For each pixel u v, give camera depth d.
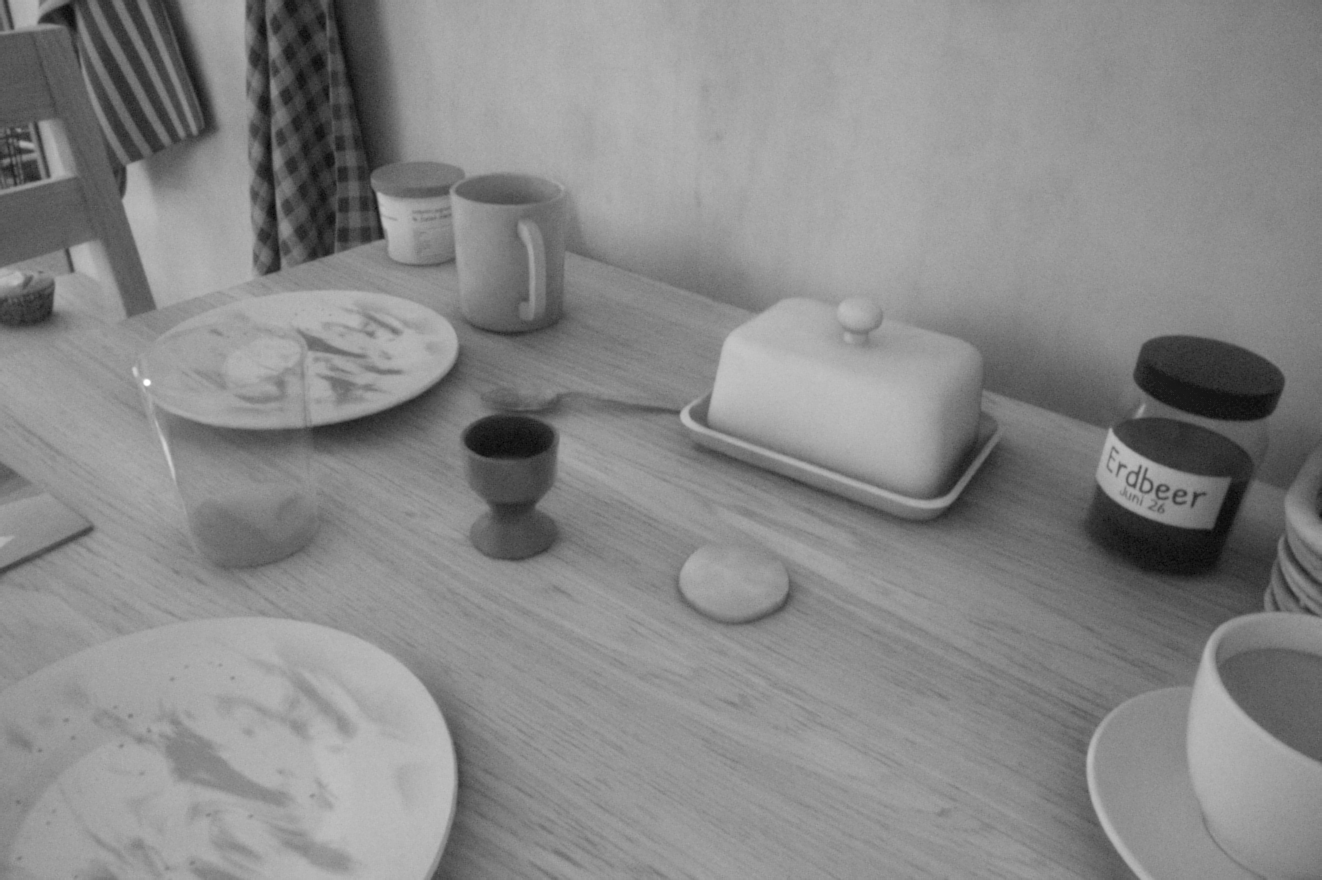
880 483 0.563
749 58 0.746
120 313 1.135
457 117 0.957
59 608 0.465
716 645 0.464
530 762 0.401
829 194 0.748
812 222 0.766
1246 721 0.327
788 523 0.549
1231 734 0.333
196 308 0.758
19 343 1.319
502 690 0.434
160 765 0.381
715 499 0.566
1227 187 0.587
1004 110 0.648
